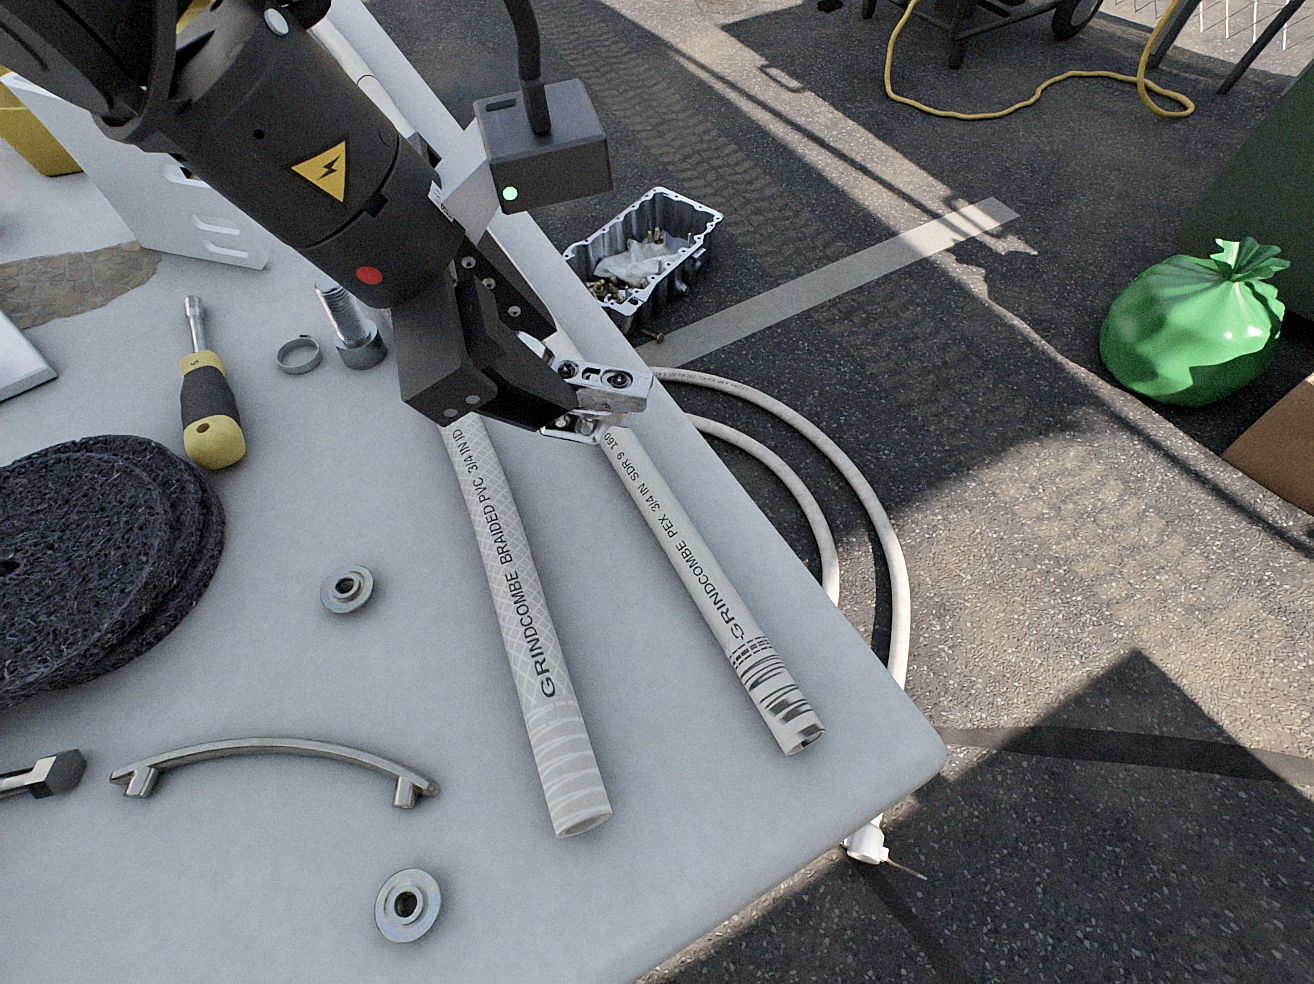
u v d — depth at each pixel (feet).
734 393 5.000
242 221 1.716
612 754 1.138
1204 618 4.019
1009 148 6.763
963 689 3.824
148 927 1.018
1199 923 3.218
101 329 1.737
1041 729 3.693
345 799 1.108
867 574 4.223
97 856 1.072
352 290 0.890
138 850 1.072
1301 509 4.419
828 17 8.436
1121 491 4.521
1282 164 4.758
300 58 0.696
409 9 8.853
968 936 3.181
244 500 1.435
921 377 5.110
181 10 0.656
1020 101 7.262
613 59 7.924
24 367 1.610
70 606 1.169
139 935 1.014
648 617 1.269
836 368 5.180
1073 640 3.966
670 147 6.880
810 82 7.538
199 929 1.013
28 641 1.137
